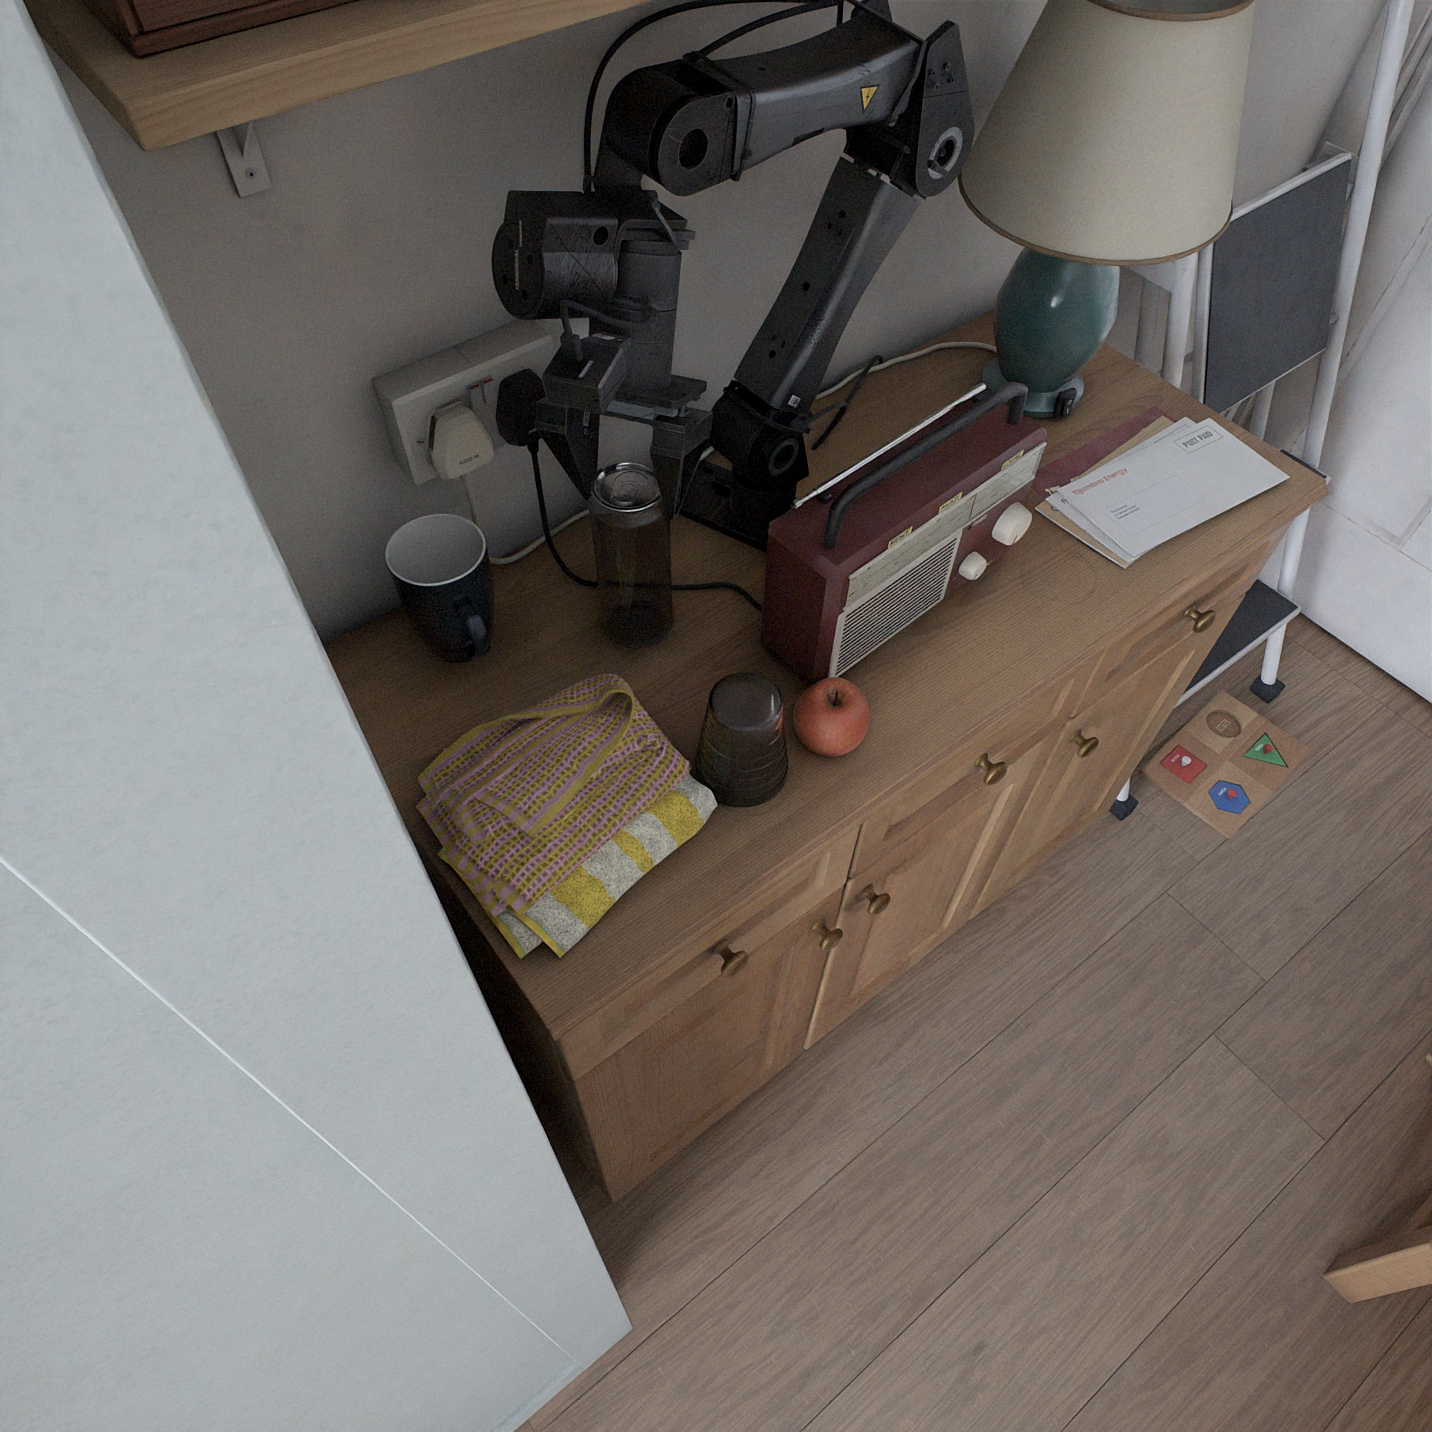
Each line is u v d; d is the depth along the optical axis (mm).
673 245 717
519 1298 749
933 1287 1372
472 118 737
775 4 827
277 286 730
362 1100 368
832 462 1105
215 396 755
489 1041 404
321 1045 323
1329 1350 1340
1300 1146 1481
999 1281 1378
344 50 474
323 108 673
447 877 820
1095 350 1090
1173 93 846
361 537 923
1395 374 1696
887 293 1152
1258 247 1291
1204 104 858
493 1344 842
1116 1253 1399
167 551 177
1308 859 1744
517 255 668
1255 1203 1437
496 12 503
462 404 838
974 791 1074
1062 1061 1545
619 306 721
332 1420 678
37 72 125
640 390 751
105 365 151
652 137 656
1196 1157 1470
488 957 934
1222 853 1748
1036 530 1050
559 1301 853
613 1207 1422
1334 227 1366
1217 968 1631
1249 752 1853
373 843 269
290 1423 620
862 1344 1335
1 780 187
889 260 1117
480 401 852
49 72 126
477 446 851
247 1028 291
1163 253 925
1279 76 1357
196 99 451
